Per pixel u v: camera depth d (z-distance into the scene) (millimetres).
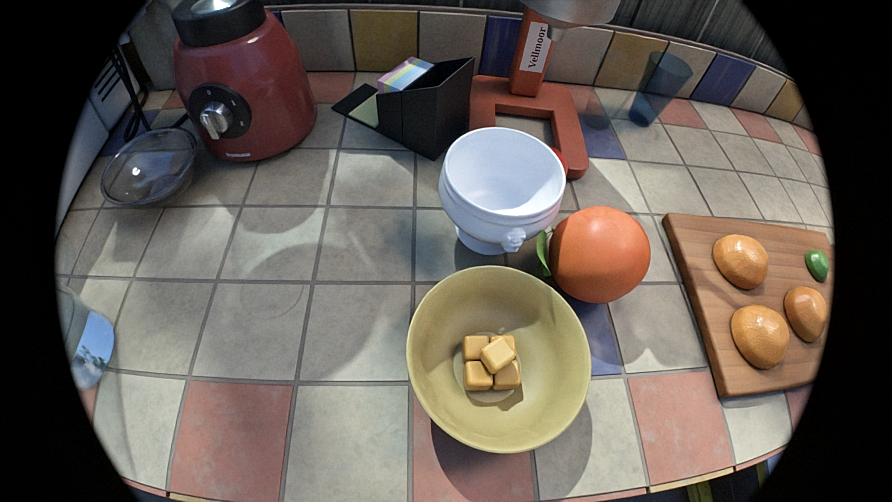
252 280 352
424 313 288
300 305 340
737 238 371
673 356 338
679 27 520
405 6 479
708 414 308
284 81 381
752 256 352
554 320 305
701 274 373
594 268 297
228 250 368
